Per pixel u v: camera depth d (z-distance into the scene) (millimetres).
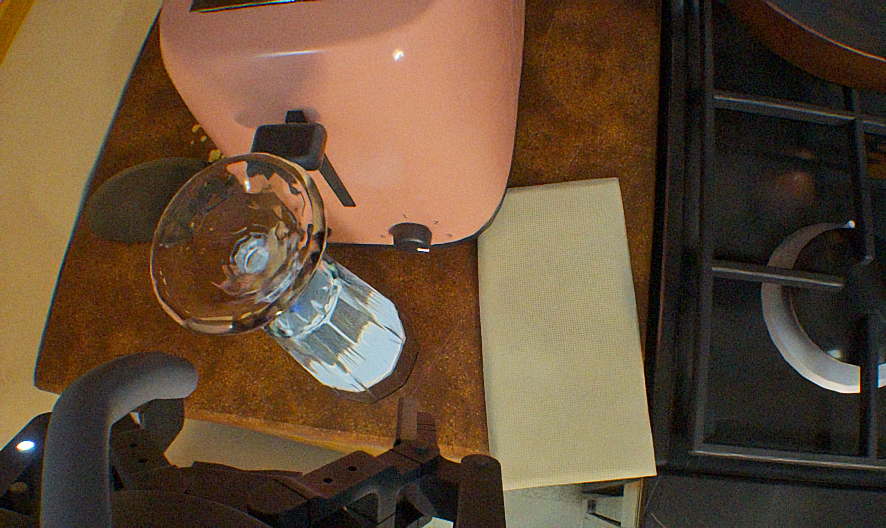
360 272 411
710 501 364
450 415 386
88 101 429
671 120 424
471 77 275
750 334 398
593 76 437
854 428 380
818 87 439
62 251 431
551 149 424
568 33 447
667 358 386
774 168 425
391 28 230
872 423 339
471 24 256
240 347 404
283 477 144
